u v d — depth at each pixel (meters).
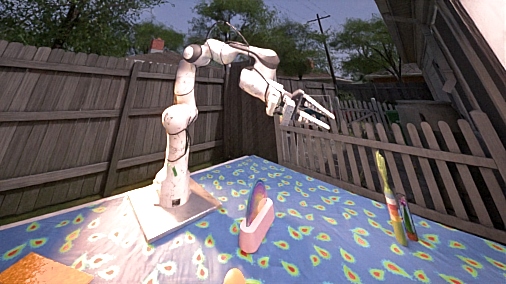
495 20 0.511
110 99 2.437
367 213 0.648
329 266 0.442
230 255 0.473
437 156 1.501
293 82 6.239
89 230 0.536
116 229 0.547
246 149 3.092
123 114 2.381
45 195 1.762
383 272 0.422
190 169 2.808
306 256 0.472
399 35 3.539
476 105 1.714
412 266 0.434
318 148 2.266
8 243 0.465
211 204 0.674
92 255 0.453
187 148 0.762
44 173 1.796
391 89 7.409
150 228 0.542
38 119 1.887
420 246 0.494
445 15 1.466
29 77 1.969
